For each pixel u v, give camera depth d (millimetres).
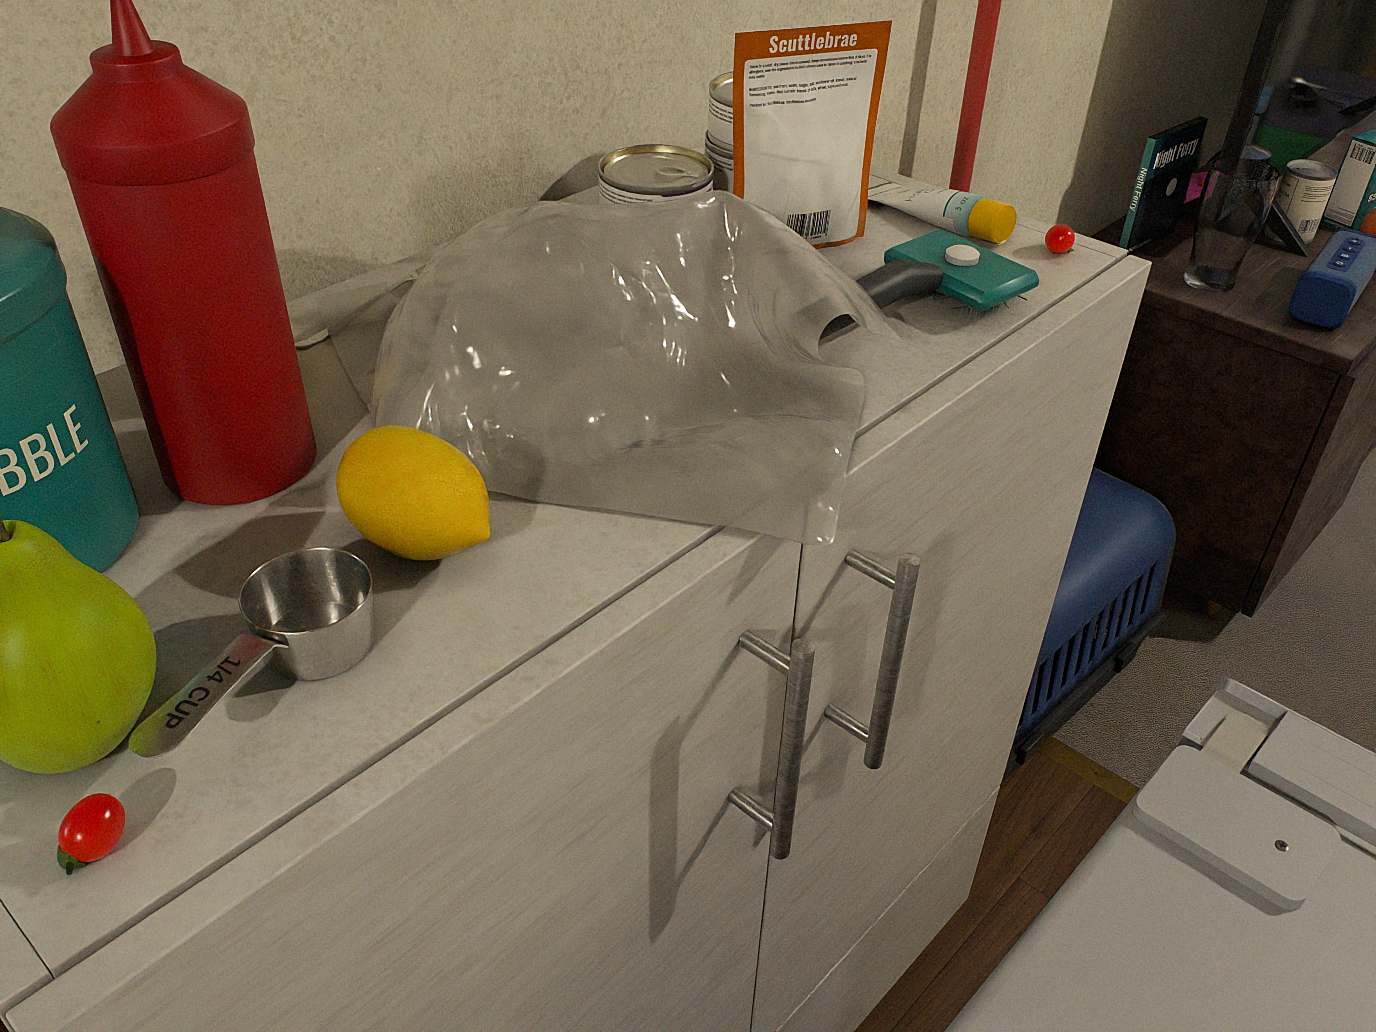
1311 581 1881
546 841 552
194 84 491
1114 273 816
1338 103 1802
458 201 857
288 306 751
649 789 608
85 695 423
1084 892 575
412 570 549
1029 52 1396
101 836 410
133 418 646
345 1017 491
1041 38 1402
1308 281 1486
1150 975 540
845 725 732
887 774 895
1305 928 561
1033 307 770
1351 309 1552
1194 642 1763
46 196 644
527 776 515
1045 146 1539
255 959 431
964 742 1017
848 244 841
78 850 408
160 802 440
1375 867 590
